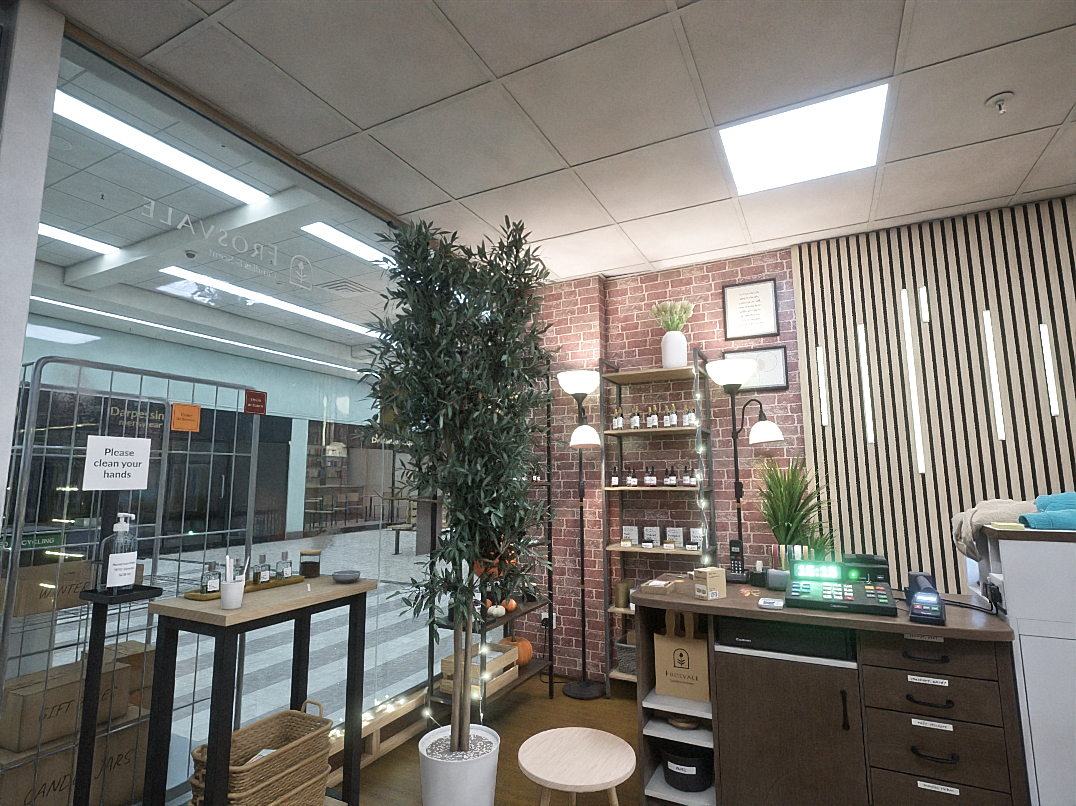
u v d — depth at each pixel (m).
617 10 1.586
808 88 1.910
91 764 1.390
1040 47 1.734
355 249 6.514
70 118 4.131
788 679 1.840
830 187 2.566
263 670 3.570
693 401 3.372
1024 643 1.635
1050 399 2.583
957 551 2.679
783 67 1.812
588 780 1.727
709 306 3.397
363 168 2.384
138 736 1.842
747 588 2.178
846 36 1.686
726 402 3.283
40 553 3.103
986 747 1.593
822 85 1.896
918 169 2.419
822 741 1.776
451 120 2.069
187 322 8.446
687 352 3.424
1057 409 2.568
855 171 2.424
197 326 8.668
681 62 1.787
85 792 1.374
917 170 2.427
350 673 1.885
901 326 2.897
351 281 7.591
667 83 1.882
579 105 1.990
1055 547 1.630
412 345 2.135
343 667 3.618
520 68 1.808
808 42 1.708
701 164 2.370
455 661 2.005
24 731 1.639
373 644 4.118
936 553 2.715
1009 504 1.871
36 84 1.516
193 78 1.844
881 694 1.720
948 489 2.735
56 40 1.564
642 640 2.102
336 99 1.951
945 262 2.854
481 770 1.890
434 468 2.766
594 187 2.552
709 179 2.490
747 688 1.892
